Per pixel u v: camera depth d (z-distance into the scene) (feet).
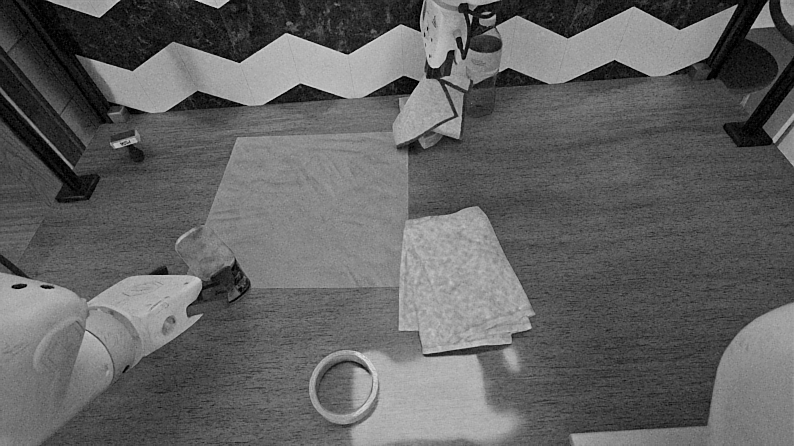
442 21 1.884
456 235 2.222
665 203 2.405
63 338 0.976
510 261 2.232
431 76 2.405
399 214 2.463
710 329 1.952
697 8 2.735
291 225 2.459
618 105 2.943
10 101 2.725
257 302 2.170
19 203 6.095
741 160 2.570
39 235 2.525
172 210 2.586
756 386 0.639
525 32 2.816
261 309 2.145
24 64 2.887
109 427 1.841
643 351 1.908
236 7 2.617
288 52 2.861
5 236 5.732
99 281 2.303
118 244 2.450
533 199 2.478
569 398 1.806
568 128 2.830
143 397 1.911
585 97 3.016
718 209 2.359
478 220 2.258
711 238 2.248
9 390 0.923
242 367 1.969
